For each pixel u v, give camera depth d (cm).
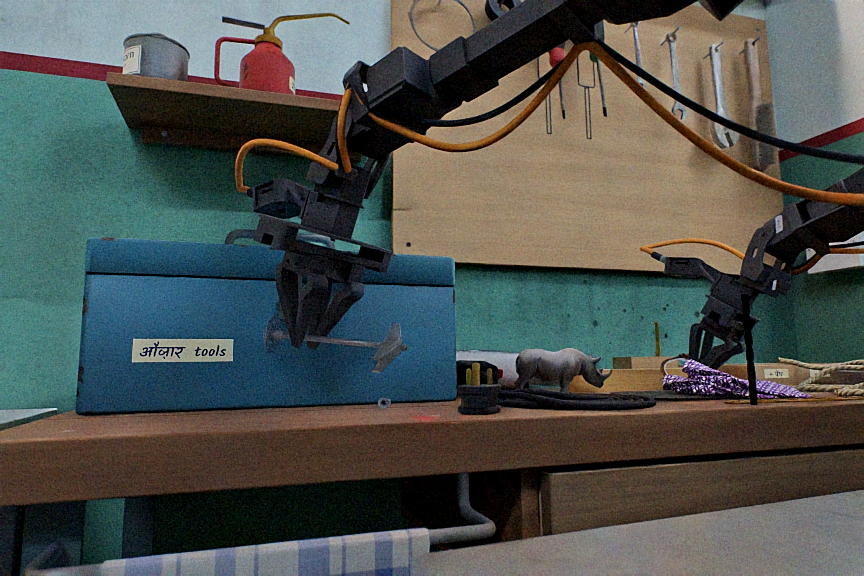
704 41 114.9
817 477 55.7
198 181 83.8
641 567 30.2
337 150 51.2
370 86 48.5
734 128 40.5
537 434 47.0
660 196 106.6
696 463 51.8
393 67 46.9
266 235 50.6
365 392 62.1
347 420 46.1
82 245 78.2
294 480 40.9
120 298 55.0
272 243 49.5
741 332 80.6
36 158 77.8
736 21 118.2
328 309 56.9
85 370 53.3
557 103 102.4
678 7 41.1
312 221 55.8
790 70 117.3
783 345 112.9
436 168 93.7
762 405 56.1
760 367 87.3
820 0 111.5
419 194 92.2
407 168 92.2
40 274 76.2
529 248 97.0
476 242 94.2
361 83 49.0
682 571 29.6
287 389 59.3
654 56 110.5
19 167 77.1
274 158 87.5
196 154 84.2
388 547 38.9
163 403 55.2
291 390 59.5
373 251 60.8
